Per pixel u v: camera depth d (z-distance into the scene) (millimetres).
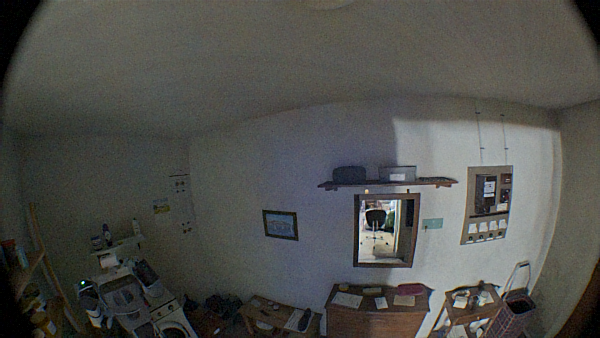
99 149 826
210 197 1815
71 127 436
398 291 1039
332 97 1119
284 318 1323
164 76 526
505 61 315
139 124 976
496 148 775
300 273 1452
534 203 591
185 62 490
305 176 1360
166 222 1566
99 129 718
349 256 1273
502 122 716
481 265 831
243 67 645
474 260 866
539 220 548
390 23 377
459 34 316
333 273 1333
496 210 779
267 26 409
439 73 634
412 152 1057
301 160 1362
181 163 1830
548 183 498
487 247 818
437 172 996
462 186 922
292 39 495
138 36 244
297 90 977
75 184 576
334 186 1030
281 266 1522
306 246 1405
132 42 251
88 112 439
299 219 1408
